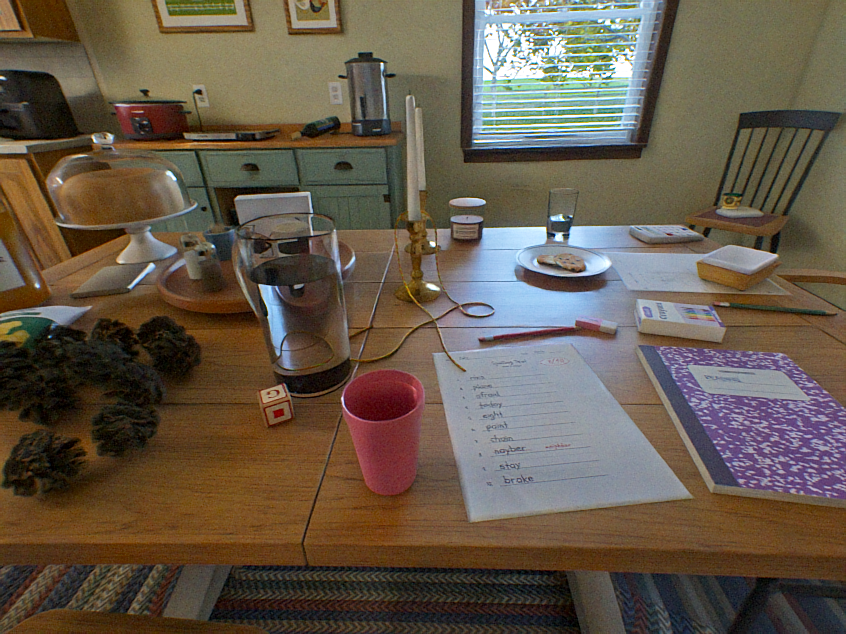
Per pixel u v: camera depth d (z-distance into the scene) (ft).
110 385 1.618
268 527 1.238
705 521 1.224
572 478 1.364
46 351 1.867
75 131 7.860
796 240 7.744
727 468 1.345
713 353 1.917
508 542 1.177
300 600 3.375
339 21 7.397
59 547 1.230
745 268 2.478
